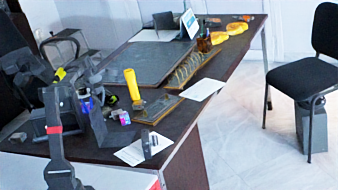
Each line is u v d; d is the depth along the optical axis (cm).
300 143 324.7
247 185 295.3
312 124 295.4
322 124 303.6
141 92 250.2
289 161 311.4
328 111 358.9
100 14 472.1
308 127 303.7
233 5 426.7
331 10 312.9
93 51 451.0
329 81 297.9
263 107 340.7
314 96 291.0
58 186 170.0
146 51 293.5
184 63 271.4
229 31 304.0
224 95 398.4
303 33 422.5
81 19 481.8
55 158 168.6
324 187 286.0
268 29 427.6
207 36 275.6
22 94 302.0
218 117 368.9
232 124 358.0
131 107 237.3
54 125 167.8
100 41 489.7
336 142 323.9
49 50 477.5
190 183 233.0
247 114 368.0
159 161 195.2
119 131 218.9
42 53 347.6
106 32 481.6
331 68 311.3
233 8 428.3
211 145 337.2
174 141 206.7
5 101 388.1
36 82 337.2
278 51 436.7
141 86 253.8
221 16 338.3
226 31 312.2
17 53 182.1
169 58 280.4
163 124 219.9
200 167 243.6
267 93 333.2
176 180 217.8
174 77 252.4
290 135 337.0
